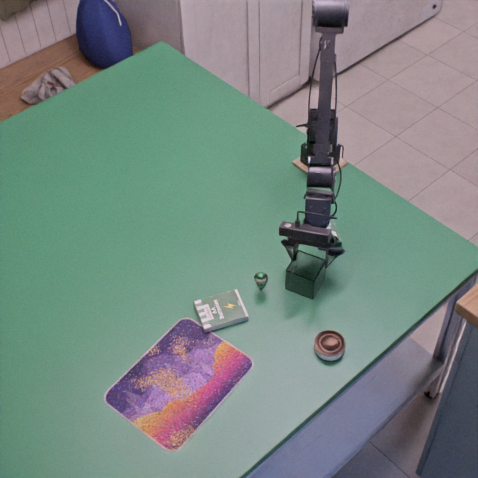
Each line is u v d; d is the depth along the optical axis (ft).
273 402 5.612
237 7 9.830
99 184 7.264
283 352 5.906
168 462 5.316
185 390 5.700
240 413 5.559
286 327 6.066
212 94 8.167
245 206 7.002
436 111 11.532
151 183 7.251
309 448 7.043
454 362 5.802
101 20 9.398
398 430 7.969
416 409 8.129
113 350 5.968
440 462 6.787
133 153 7.554
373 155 10.900
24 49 10.134
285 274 6.438
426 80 12.066
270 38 10.642
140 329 6.097
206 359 5.881
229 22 9.884
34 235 6.836
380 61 12.453
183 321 6.134
